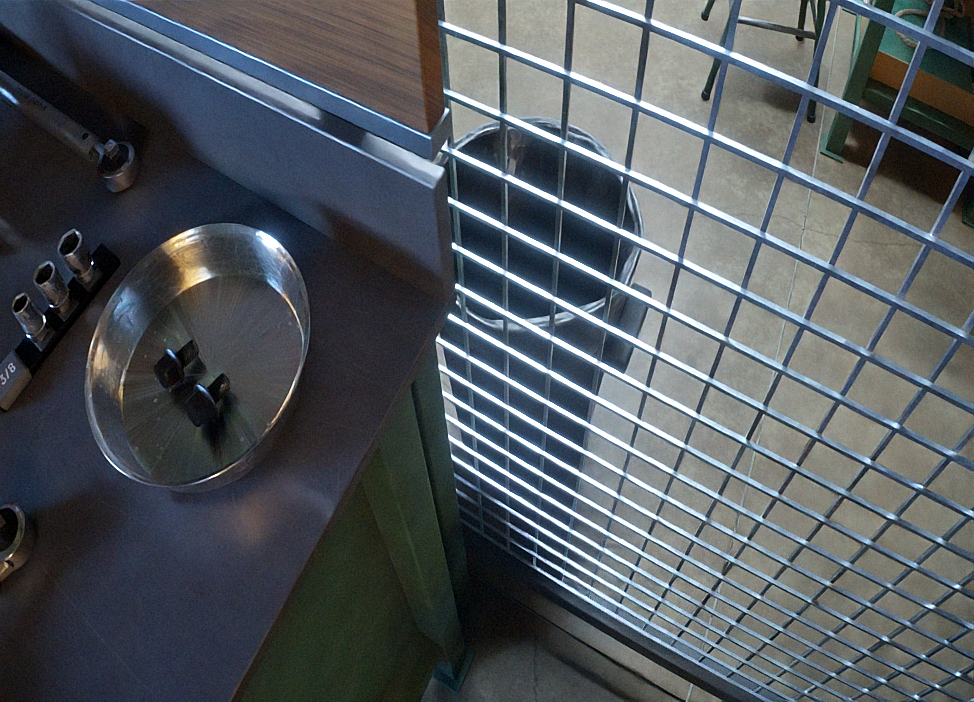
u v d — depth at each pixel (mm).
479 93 1845
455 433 1311
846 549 1141
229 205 488
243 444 371
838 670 735
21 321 397
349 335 424
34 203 497
